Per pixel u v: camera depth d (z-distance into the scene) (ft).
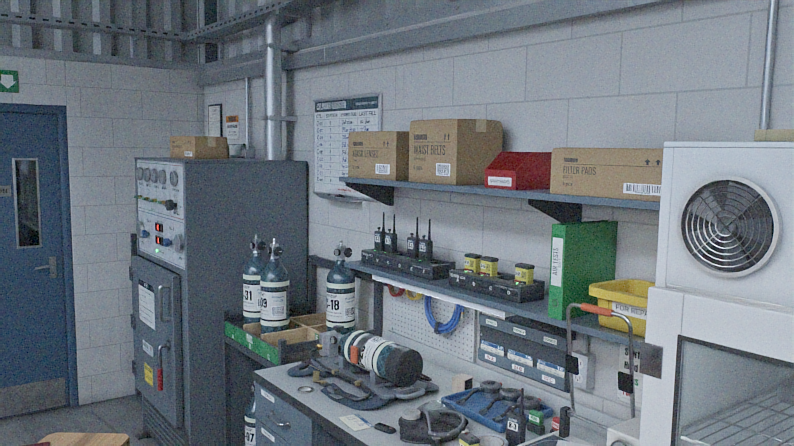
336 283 10.539
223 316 11.446
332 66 11.620
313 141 12.188
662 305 4.502
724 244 4.228
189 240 11.229
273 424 8.865
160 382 11.678
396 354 8.114
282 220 12.236
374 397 8.086
